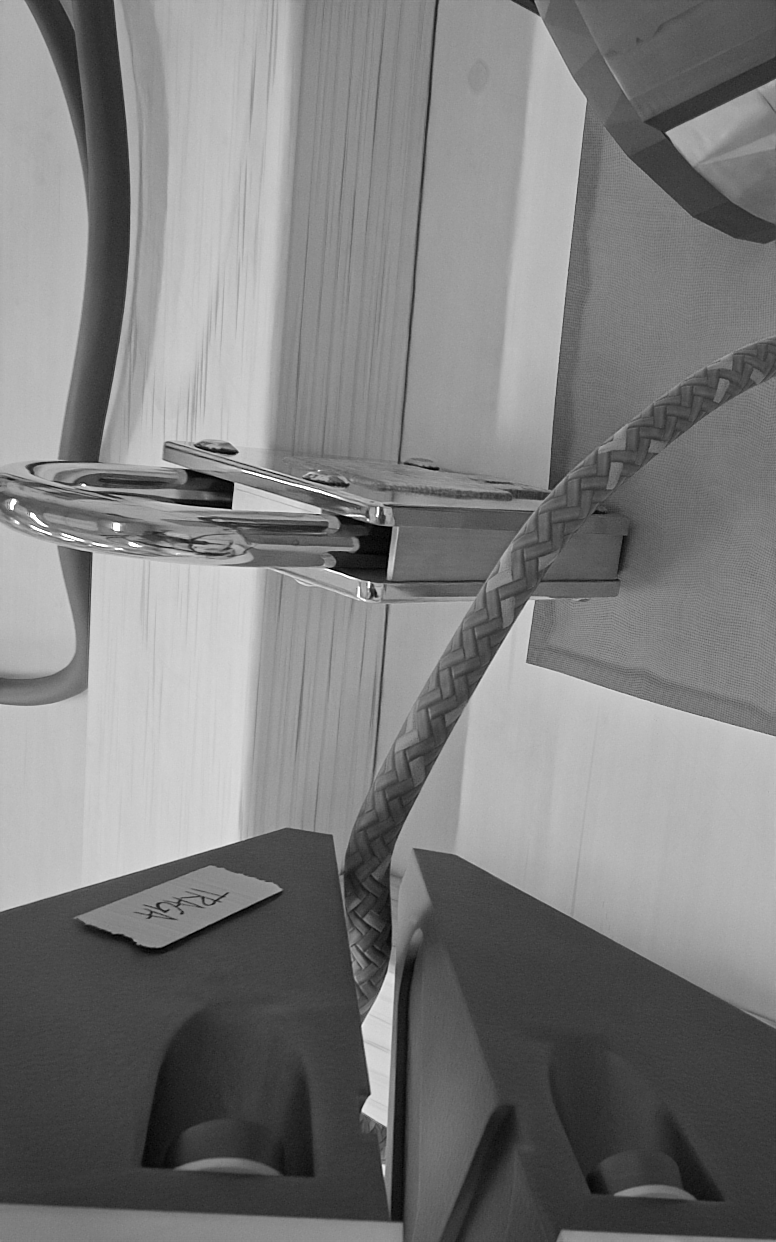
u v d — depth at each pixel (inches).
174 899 3.52
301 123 7.83
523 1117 2.84
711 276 7.71
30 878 11.94
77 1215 2.00
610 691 8.51
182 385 8.45
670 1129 3.04
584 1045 3.34
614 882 8.67
